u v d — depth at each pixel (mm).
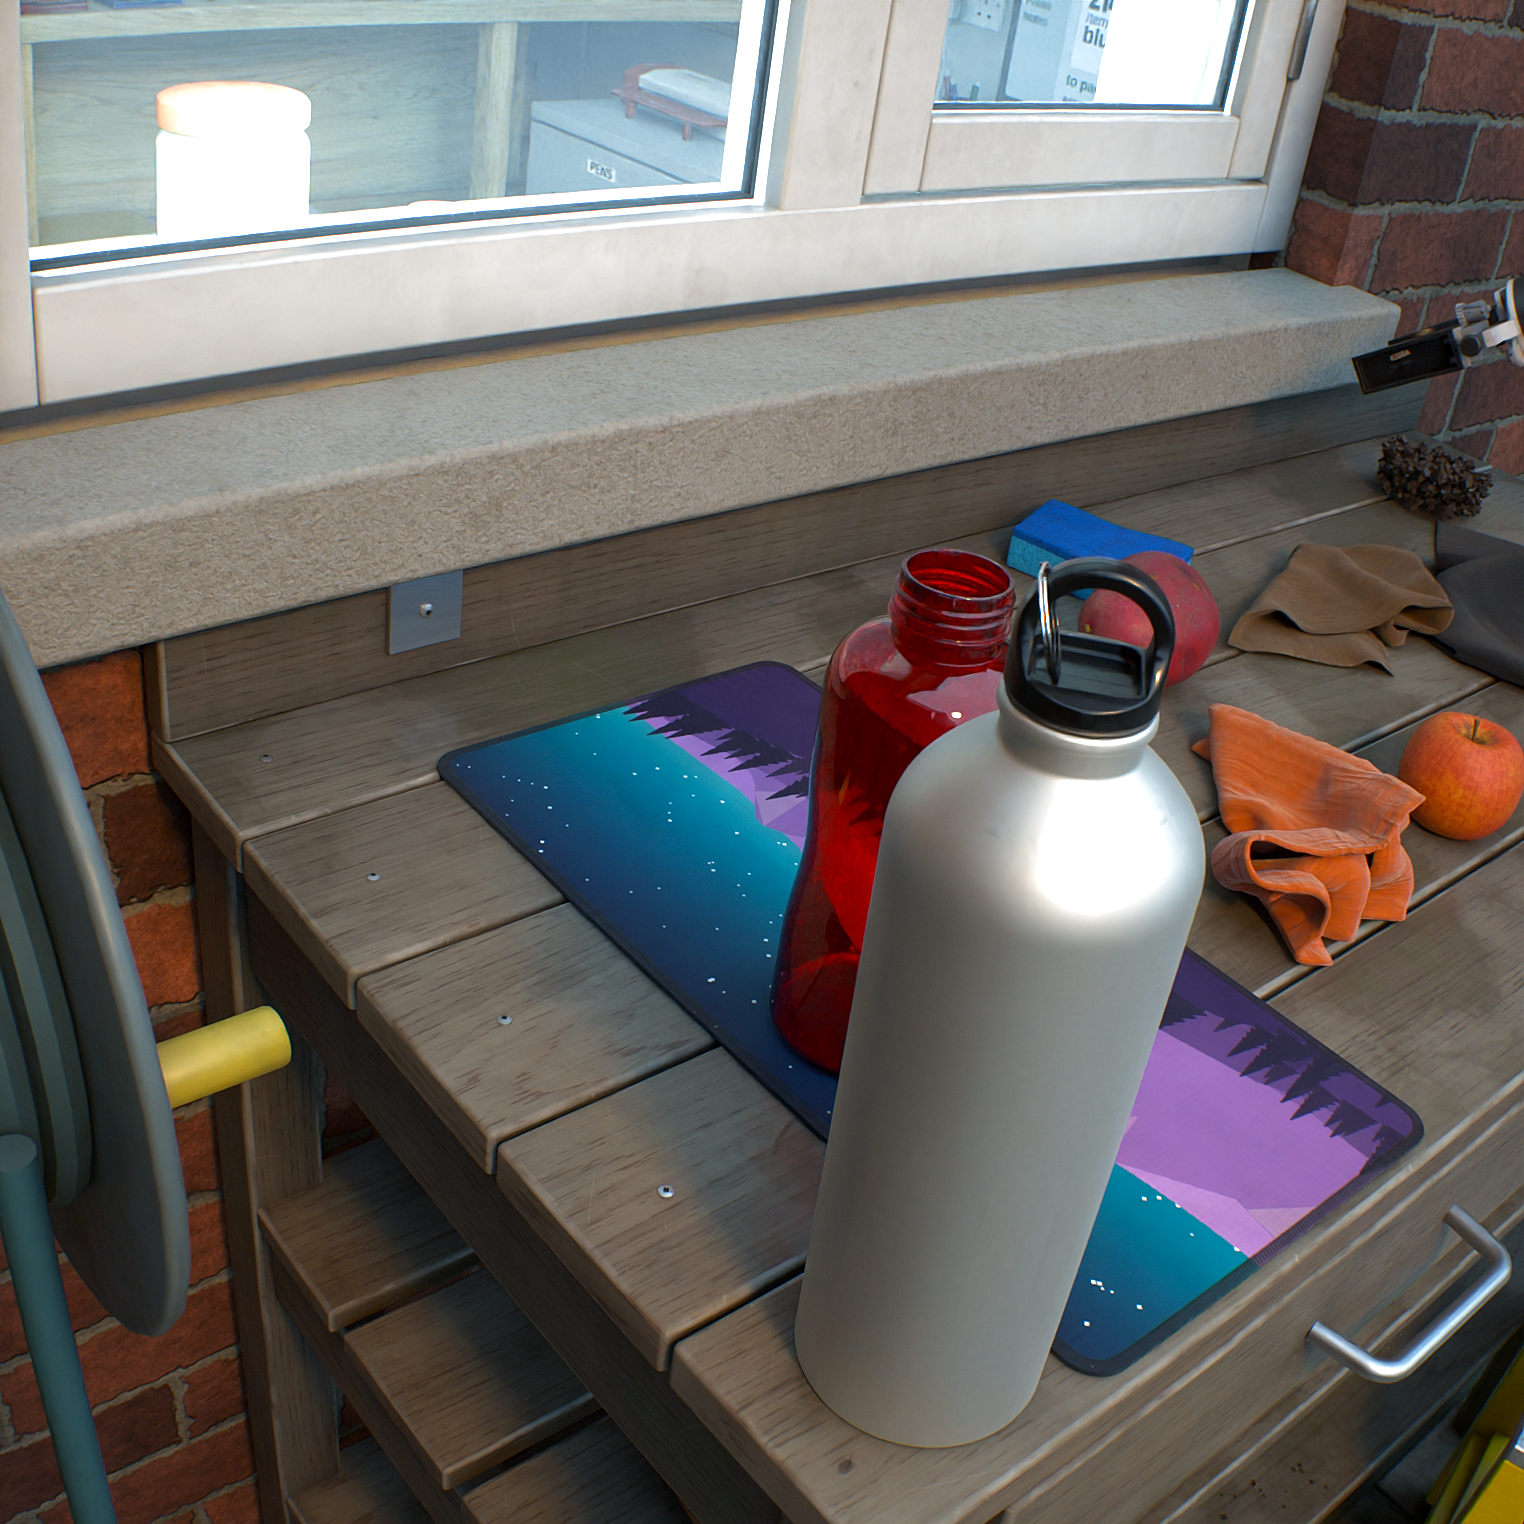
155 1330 505
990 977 389
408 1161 711
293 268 760
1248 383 1147
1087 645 395
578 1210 556
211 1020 859
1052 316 1061
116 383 731
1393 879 752
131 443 721
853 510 977
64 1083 464
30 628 656
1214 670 952
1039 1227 437
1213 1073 652
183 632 706
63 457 701
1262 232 1243
